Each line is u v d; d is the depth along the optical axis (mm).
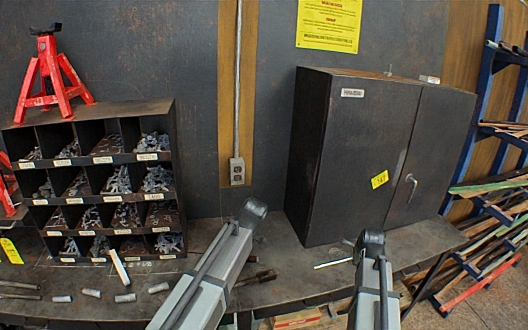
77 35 675
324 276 842
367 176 883
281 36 863
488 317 1350
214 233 1034
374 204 962
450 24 997
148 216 855
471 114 909
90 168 693
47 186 729
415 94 783
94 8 655
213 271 455
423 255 915
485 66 1126
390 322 357
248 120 979
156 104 757
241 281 788
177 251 906
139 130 862
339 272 858
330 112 732
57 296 612
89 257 787
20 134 626
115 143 756
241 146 1020
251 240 572
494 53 1052
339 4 849
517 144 996
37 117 631
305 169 921
